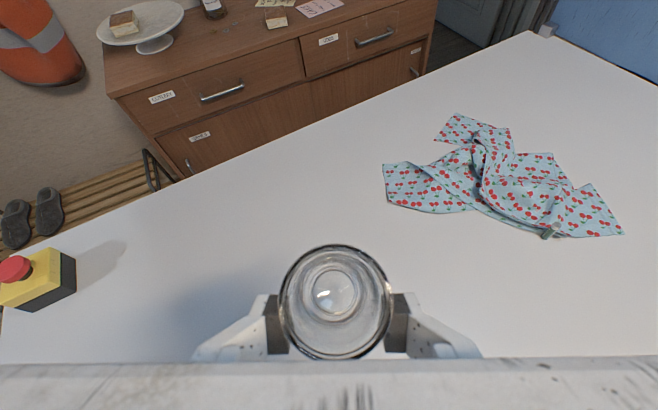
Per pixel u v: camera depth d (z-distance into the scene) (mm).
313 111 1298
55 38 941
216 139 1180
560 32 775
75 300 481
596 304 417
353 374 74
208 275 487
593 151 564
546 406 66
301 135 651
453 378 73
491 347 398
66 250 535
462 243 482
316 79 1214
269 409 66
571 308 416
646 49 643
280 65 1054
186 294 472
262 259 495
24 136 1222
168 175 1628
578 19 728
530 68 716
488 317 418
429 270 462
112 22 881
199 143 1159
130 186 1403
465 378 73
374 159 596
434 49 2345
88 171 1449
